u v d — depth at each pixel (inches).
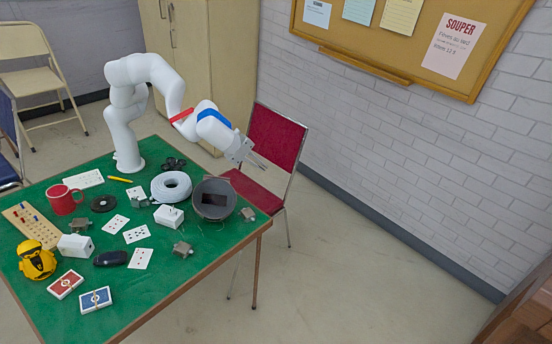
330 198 104.15
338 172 100.02
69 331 42.86
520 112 62.39
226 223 56.58
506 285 77.48
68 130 123.55
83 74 130.97
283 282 82.06
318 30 85.02
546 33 56.86
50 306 45.10
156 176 61.14
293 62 95.71
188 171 65.85
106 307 45.23
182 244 51.57
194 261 50.88
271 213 74.78
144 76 45.06
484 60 62.55
